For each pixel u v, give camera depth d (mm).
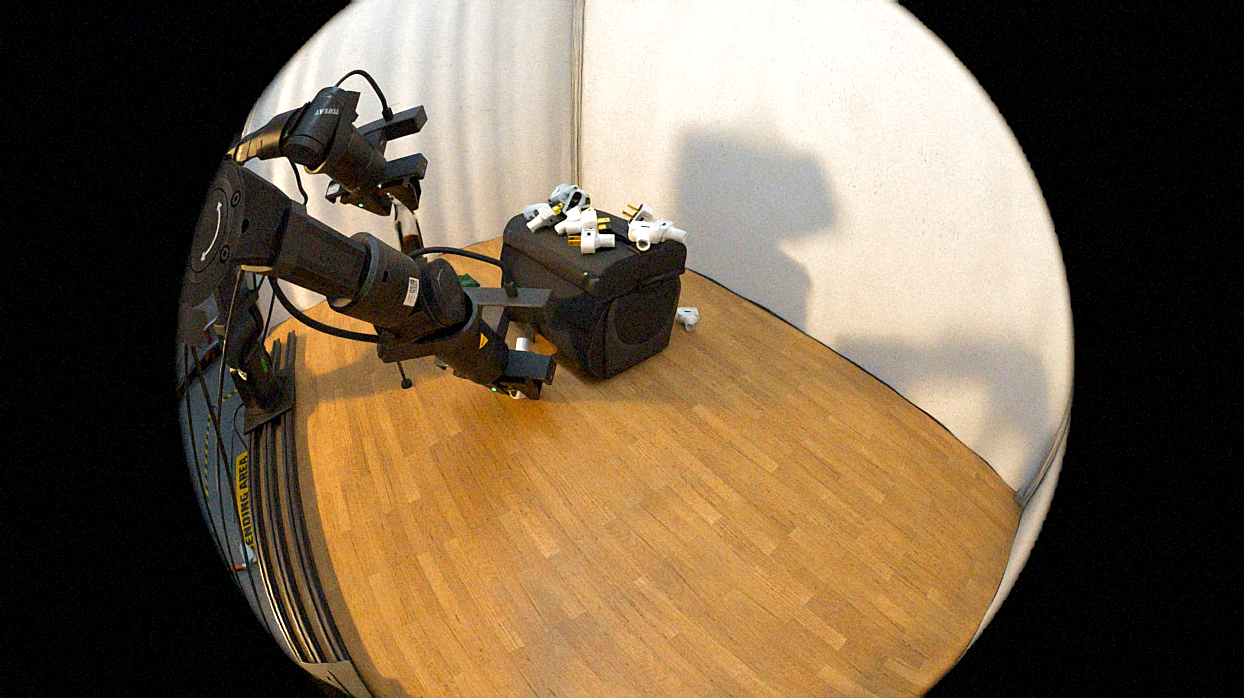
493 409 499
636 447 460
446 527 360
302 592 246
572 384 542
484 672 242
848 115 424
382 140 356
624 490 412
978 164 281
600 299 462
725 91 576
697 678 249
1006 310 327
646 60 663
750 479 423
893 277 485
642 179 836
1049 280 221
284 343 602
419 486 396
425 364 566
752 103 546
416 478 404
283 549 269
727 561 344
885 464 427
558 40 749
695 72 596
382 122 350
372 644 233
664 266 503
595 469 433
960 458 417
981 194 301
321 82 436
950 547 308
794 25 397
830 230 543
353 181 324
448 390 523
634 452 454
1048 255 206
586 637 283
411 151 707
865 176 454
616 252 471
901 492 389
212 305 1719
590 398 522
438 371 554
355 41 422
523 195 957
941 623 225
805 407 513
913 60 271
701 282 786
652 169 795
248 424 389
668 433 477
